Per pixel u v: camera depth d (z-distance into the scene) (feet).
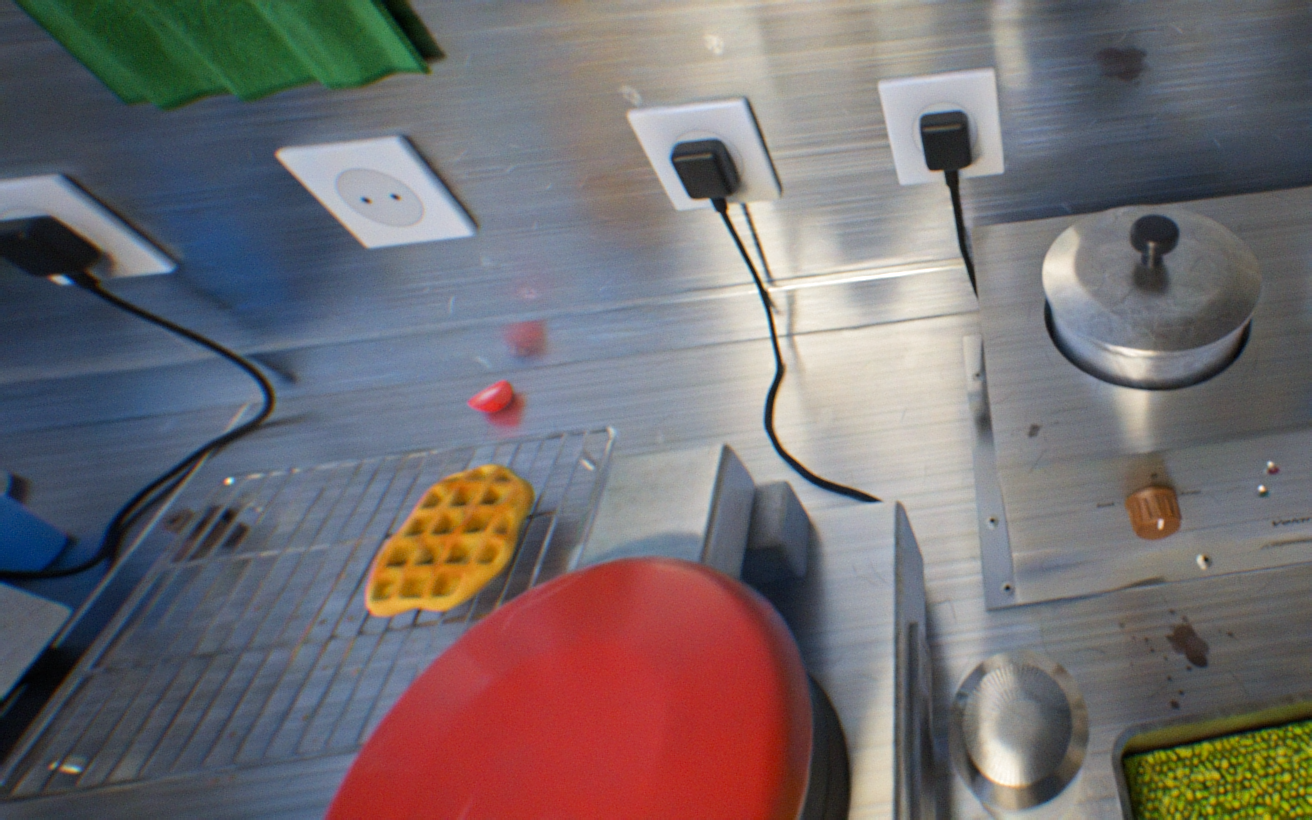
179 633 1.497
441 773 0.736
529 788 0.722
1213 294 1.325
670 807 0.709
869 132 1.700
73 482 1.901
